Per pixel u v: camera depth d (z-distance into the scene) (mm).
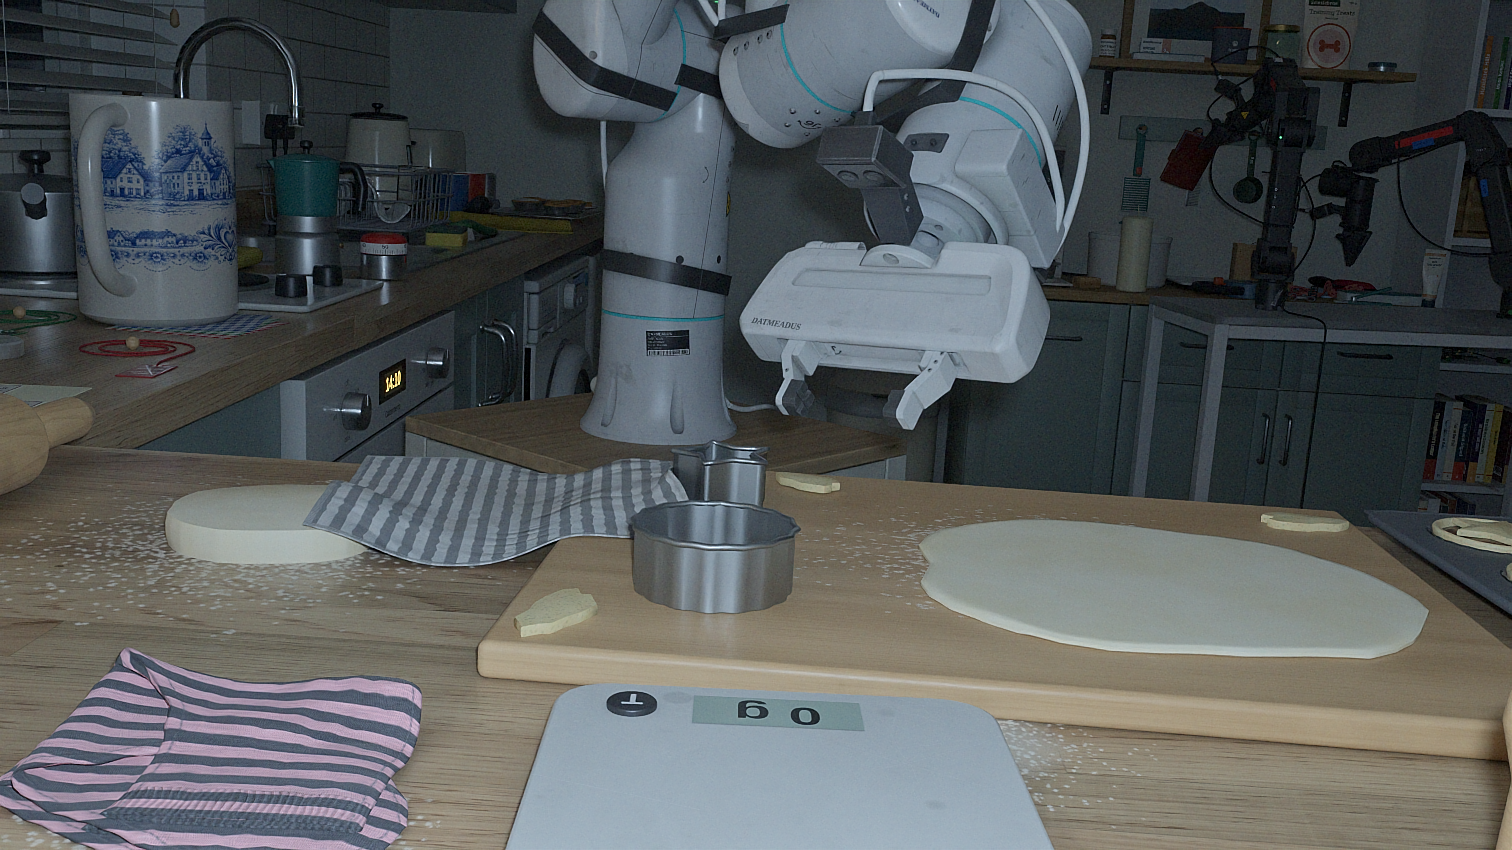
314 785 447
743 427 1470
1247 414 3305
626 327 1370
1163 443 3327
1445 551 757
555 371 2806
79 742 463
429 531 743
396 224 2635
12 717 507
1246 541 756
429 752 496
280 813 428
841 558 698
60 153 2097
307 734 482
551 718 487
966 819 430
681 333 1366
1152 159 3634
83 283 1386
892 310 865
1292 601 655
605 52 1254
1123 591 656
